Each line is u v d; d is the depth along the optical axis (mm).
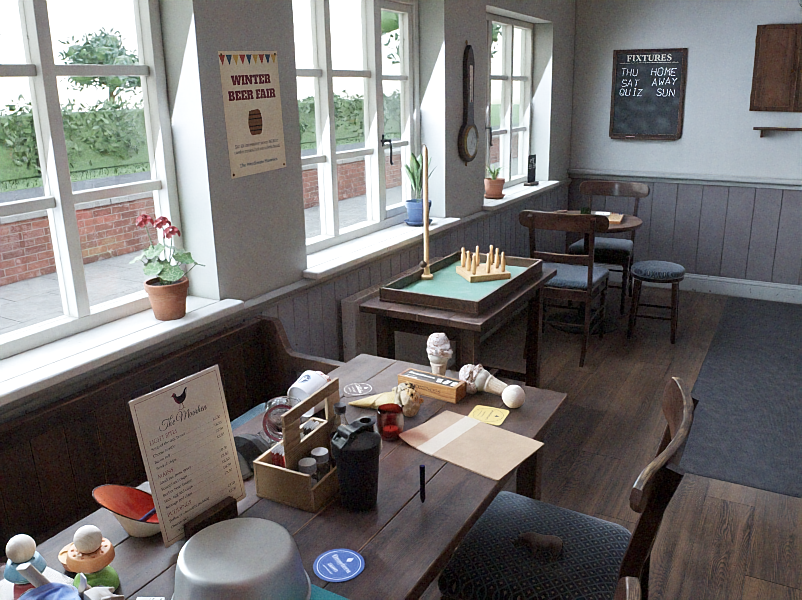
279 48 2452
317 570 1221
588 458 3022
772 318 4780
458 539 1328
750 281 5248
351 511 1399
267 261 2551
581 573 1572
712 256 5351
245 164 2380
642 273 4312
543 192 5158
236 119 2313
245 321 2443
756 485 2761
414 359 3492
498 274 3147
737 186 5126
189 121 2213
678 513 2602
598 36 5348
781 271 5122
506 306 2828
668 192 5394
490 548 1671
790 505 2620
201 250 2340
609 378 3858
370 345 3107
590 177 5663
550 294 4102
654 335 4514
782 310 4948
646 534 1341
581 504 2683
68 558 1130
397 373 2090
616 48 5304
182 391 1303
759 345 4282
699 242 5373
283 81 2496
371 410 1849
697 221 5340
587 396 3638
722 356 4122
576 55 5472
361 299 2977
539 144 5249
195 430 1328
